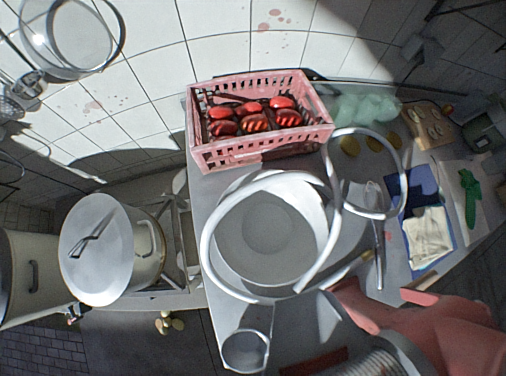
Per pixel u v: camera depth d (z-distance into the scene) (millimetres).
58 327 885
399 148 437
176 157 774
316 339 163
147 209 747
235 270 272
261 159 401
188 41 299
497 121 324
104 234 337
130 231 351
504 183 383
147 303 613
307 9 261
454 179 414
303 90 387
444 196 378
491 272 984
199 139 366
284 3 248
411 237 351
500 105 307
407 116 471
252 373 883
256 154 381
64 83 264
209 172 396
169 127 561
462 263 1057
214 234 286
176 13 232
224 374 878
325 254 323
